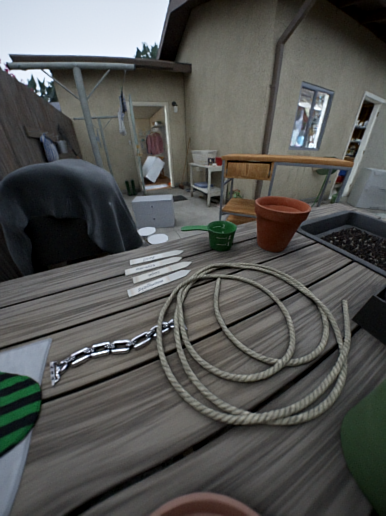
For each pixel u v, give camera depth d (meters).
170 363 0.175
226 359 0.177
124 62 2.648
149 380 0.161
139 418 0.134
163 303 0.246
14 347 0.184
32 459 0.106
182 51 3.265
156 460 0.111
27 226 0.719
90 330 0.209
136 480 0.152
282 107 2.042
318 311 0.223
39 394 0.142
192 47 2.901
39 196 0.666
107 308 0.239
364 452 0.087
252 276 0.290
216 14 2.112
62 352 0.183
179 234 2.266
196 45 2.772
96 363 0.174
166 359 0.179
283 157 1.258
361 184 2.994
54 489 0.094
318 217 0.503
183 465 0.109
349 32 1.807
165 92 3.554
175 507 0.079
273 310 0.229
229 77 2.312
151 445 0.119
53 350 0.184
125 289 0.272
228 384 0.157
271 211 0.292
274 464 0.106
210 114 3.025
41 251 0.800
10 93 1.090
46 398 0.143
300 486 0.095
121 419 0.133
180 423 0.132
